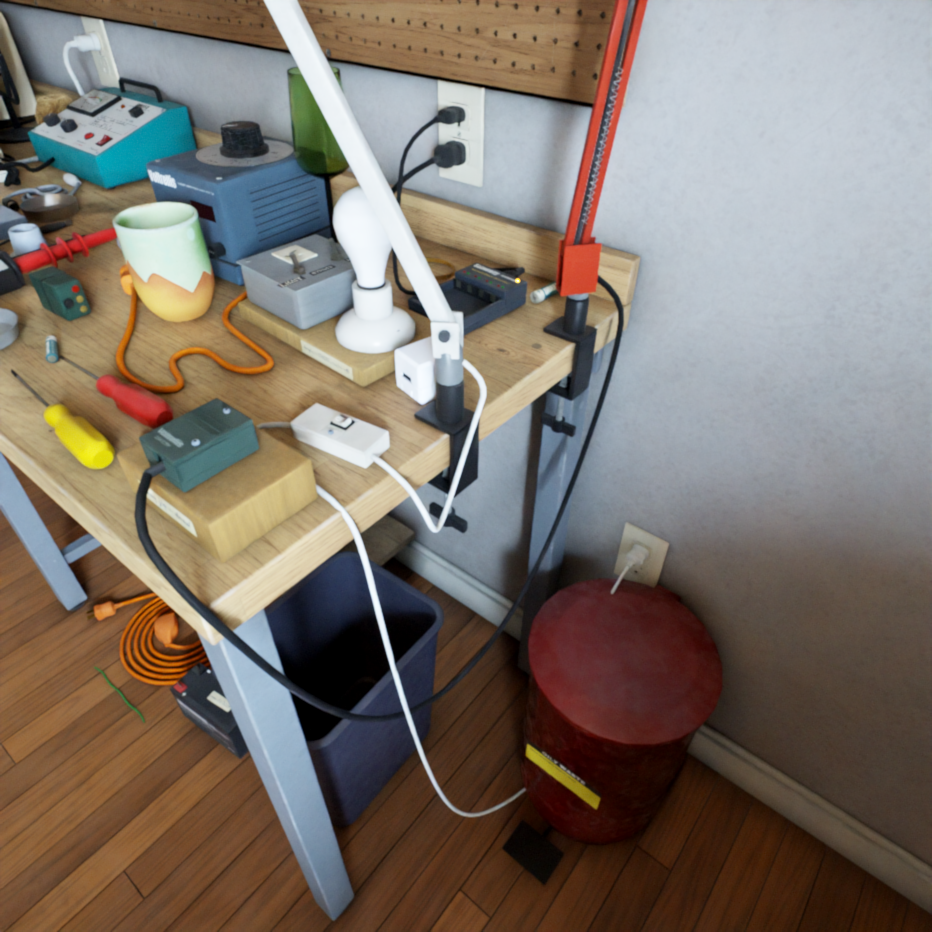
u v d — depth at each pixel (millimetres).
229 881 1002
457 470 596
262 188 759
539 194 795
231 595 447
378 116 892
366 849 1038
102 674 1268
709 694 838
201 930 954
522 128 765
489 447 1102
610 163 719
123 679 1260
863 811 979
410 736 1101
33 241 833
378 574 1046
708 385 781
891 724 864
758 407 755
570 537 1087
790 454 759
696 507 887
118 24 1160
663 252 733
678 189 687
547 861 991
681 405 820
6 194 1044
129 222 696
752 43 581
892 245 592
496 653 1313
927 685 800
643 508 950
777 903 987
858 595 797
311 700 548
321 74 421
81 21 1228
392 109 871
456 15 717
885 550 745
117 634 1338
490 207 851
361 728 910
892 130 550
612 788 891
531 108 745
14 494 1173
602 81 557
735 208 661
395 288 802
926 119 533
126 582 1440
